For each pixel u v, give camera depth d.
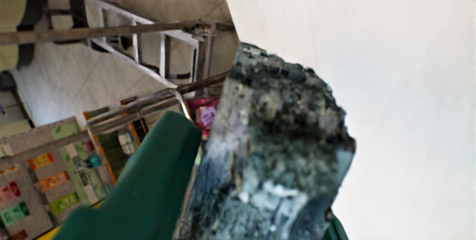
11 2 2.555
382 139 0.217
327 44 0.222
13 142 1.710
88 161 1.813
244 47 0.062
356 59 0.210
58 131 1.903
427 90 0.186
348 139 0.052
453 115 0.181
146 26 0.897
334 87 0.230
